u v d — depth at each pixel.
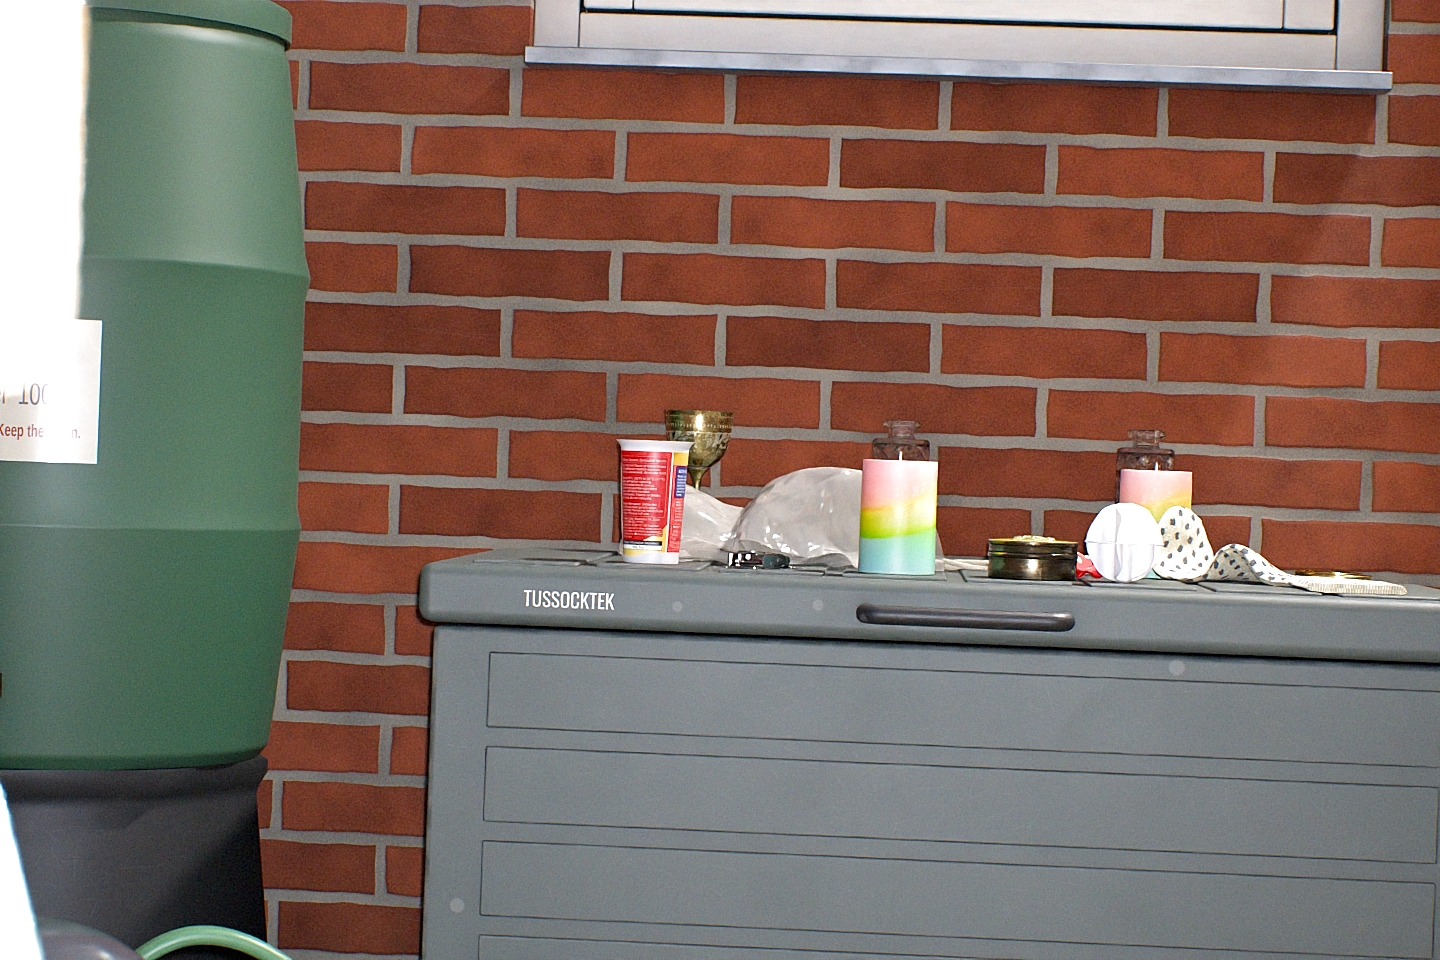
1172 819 2.763
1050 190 3.308
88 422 2.836
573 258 3.336
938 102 3.314
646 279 3.332
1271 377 3.295
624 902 2.790
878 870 2.778
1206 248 3.298
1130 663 2.767
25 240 0.243
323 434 3.352
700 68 3.285
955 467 3.314
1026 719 2.770
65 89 2.843
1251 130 3.295
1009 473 3.311
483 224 3.342
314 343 3.353
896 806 2.776
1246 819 2.759
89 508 2.837
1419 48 3.285
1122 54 3.333
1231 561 2.961
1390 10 3.287
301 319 3.048
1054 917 2.769
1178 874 2.763
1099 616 2.751
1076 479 3.307
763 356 3.325
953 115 3.313
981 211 3.312
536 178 3.338
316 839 3.354
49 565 2.830
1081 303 3.306
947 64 3.268
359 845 3.352
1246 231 3.296
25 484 2.826
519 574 2.781
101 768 2.874
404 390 3.347
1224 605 2.745
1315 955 2.759
